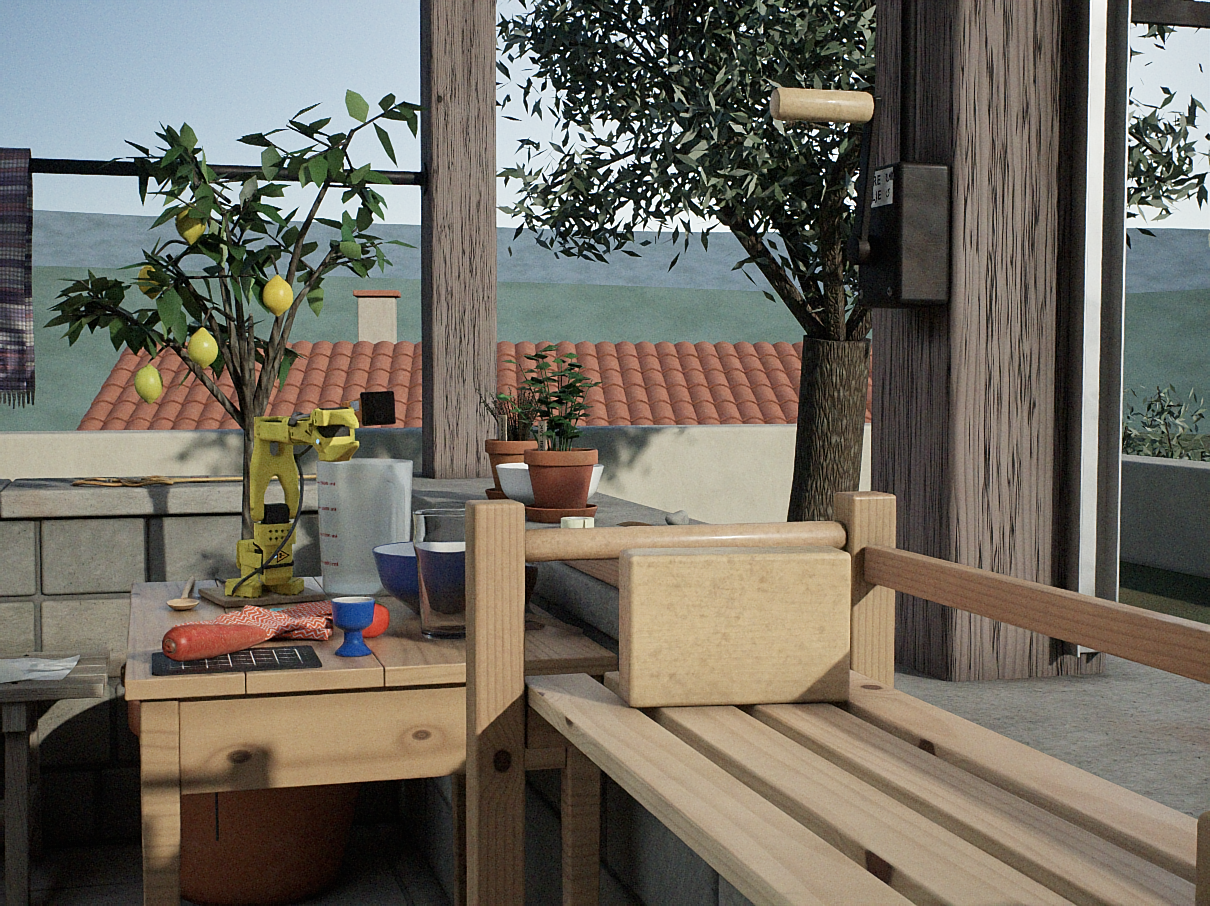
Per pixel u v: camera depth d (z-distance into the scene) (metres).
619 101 7.403
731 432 9.737
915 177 1.317
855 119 1.309
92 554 3.491
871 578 1.088
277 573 2.168
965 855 0.679
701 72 6.656
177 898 1.704
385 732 1.762
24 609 3.460
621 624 0.994
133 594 2.285
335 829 3.186
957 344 1.338
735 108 6.488
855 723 0.929
